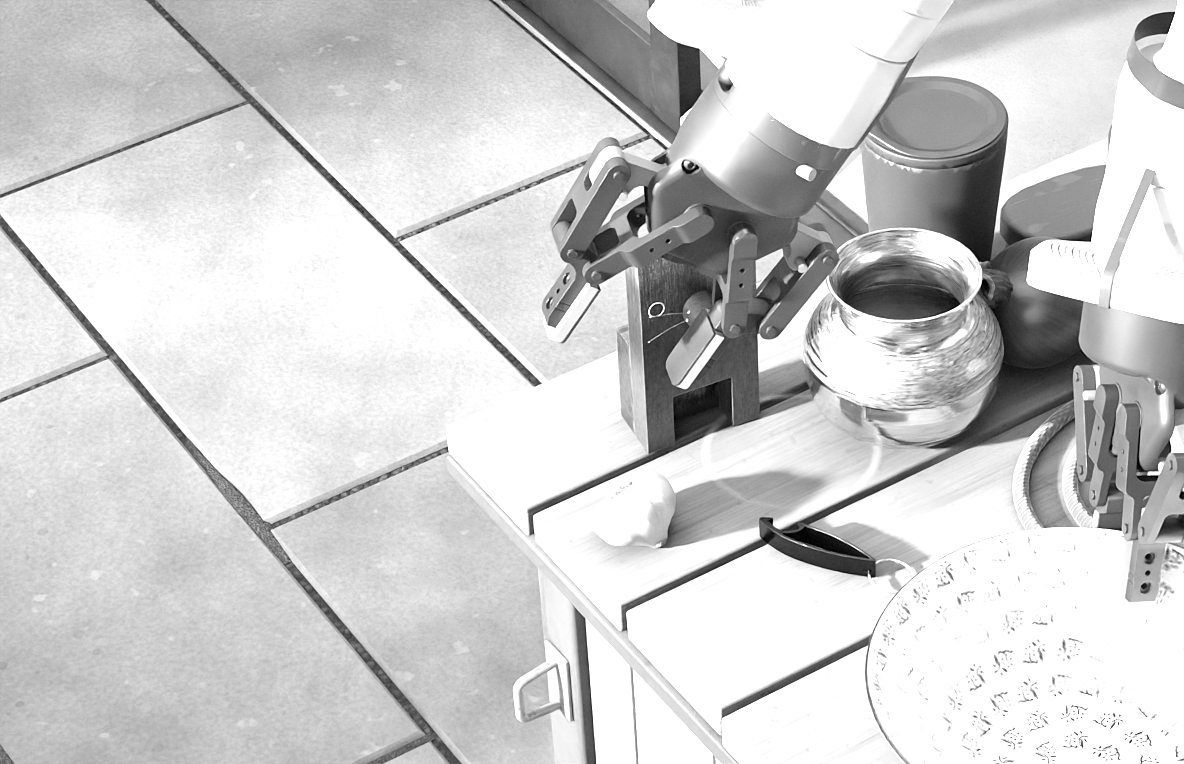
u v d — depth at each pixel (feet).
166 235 9.911
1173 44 4.698
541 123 10.288
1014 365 5.812
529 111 10.346
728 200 4.897
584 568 5.506
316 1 10.949
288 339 9.459
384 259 9.748
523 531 5.697
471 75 10.532
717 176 4.798
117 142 10.335
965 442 5.720
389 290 9.622
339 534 8.751
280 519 8.837
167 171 10.188
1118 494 5.142
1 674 8.382
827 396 5.614
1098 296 4.758
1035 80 10.320
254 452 9.053
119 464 9.039
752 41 4.759
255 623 8.485
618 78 10.373
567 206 4.913
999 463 5.663
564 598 5.986
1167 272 4.722
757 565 5.485
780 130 4.742
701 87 10.394
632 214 4.966
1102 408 5.051
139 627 8.497
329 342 9.436
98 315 9.604
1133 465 4.983
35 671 8.384
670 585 5.472
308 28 10.815
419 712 8.205
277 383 9.296
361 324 9.497
